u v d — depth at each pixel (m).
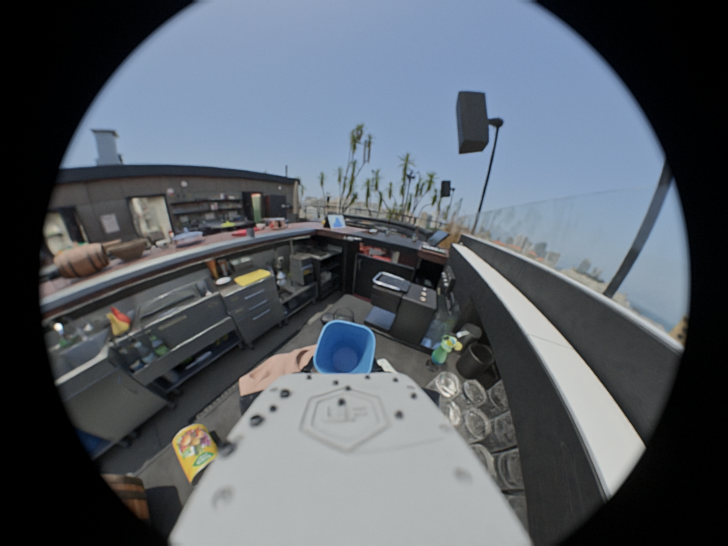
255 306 1.109
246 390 0.274
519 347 0.193
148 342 0.441
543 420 0.089
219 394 0.776
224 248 0.921
